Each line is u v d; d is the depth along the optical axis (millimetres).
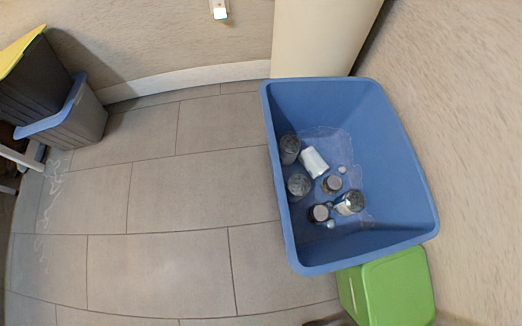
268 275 546
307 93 507
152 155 701
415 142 396
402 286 323
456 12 206
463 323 230
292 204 634
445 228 317
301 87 483
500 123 188
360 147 592
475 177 246
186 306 498
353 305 401
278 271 551
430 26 273
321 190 654
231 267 554
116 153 702
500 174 196
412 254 350
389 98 464
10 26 297
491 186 214
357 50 438
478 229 237
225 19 573
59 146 649
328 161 699
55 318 417
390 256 352
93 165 678
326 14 331
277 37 472
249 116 777
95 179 654
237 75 830
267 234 596
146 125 758
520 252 152
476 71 210
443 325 279
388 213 477
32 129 467
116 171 670
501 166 194
